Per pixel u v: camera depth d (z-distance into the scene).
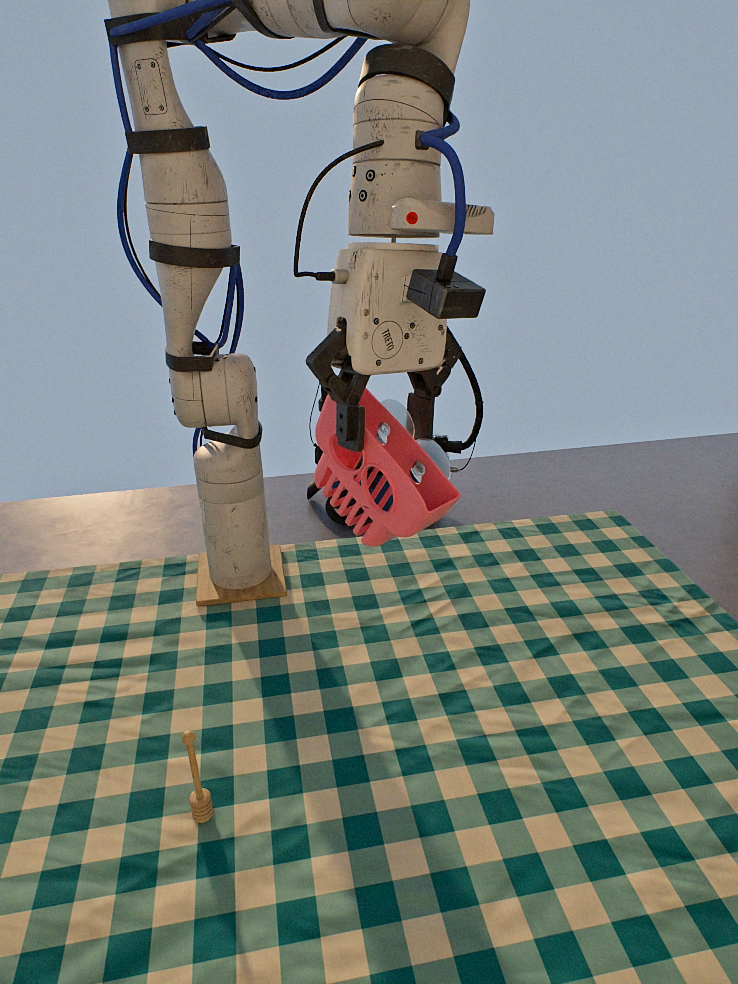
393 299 0.516
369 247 0.501
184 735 0.576
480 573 0.981
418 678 0.788
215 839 0.605
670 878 0.571
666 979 0.502
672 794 0.645
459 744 0.700
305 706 0.749
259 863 0.585
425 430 0.592
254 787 0.654
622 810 0.629
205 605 0.913
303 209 0.473
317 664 0.810
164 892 0.563
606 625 0.873
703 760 0.680
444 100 0.485
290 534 2.736
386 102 0.467
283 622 0.882
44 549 2.645
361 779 0.662
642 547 1.042
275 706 0.749
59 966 0.512
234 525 0.883
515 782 0.658
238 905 0.553
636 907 0.549
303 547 1.047
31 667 0.808
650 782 0.657
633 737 0.707
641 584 0.954
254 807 0.635
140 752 0.693
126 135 0.672
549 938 0.528
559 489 3.081
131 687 0.777
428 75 0.466
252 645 0.842
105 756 0.689
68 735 0.714
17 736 0.713
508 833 0.609
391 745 0.699
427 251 0.522
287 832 0.611
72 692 0.771
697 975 0.504
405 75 0.465
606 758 0.683
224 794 0.648
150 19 0.577
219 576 0.929
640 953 0.518
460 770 0.671
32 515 2.892
